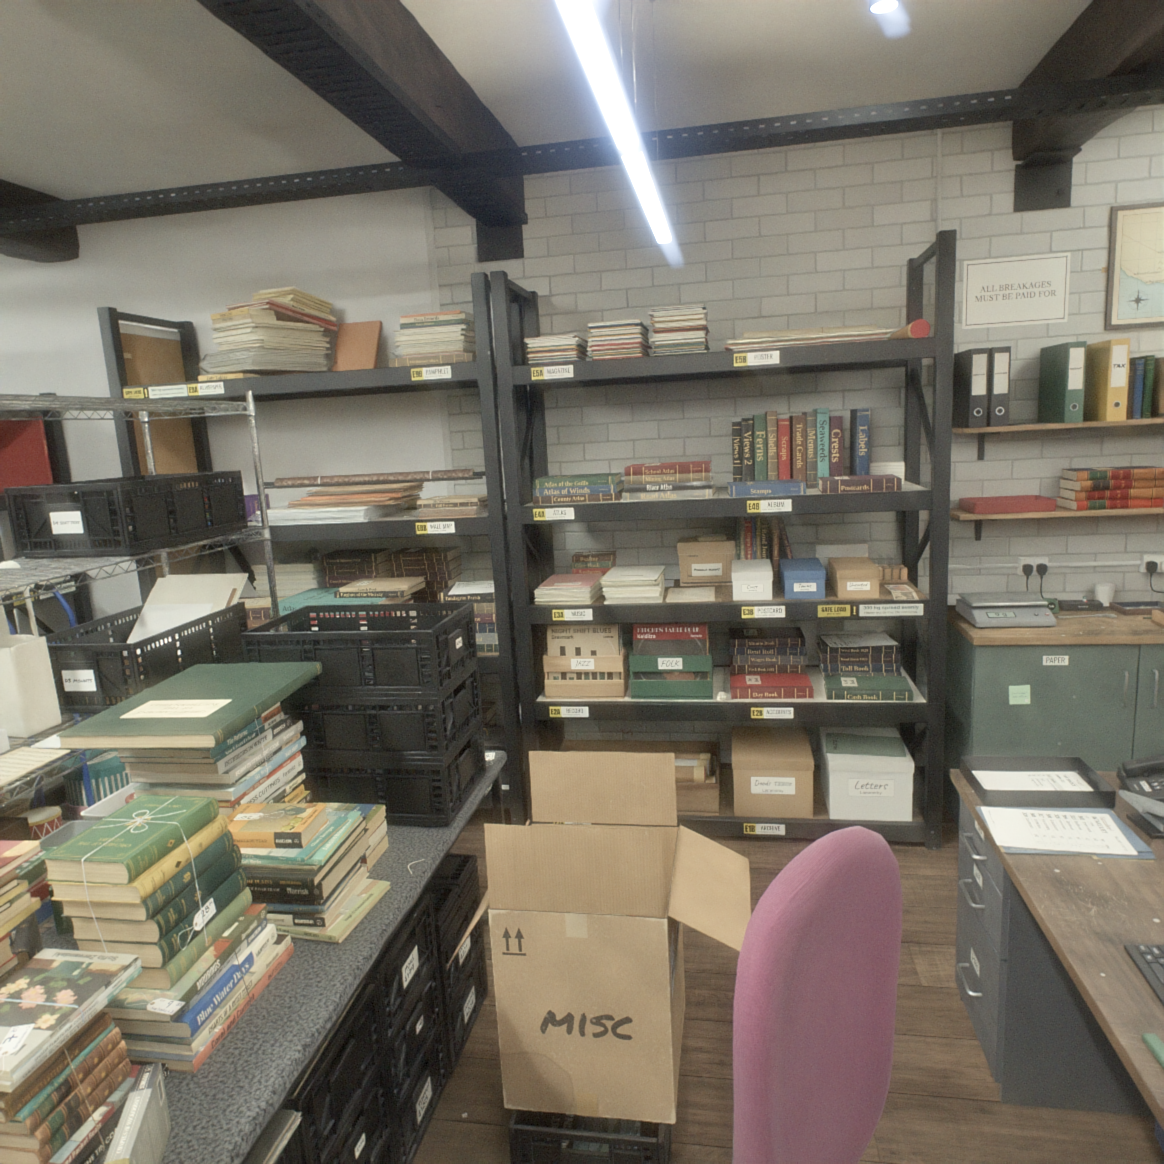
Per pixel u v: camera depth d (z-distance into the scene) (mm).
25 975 1334
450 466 4190
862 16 2743
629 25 2716
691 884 2011
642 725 4278
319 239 4095
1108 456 3674
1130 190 3473
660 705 3586
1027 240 3572
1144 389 3392
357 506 3729
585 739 4346
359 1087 1831
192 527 2657
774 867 3420
